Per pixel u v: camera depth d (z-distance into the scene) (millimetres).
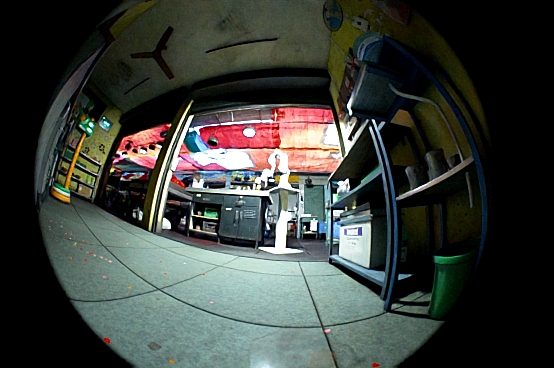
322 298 435
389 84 253
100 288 137
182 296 349
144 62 1520
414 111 430
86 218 656
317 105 1952
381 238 570
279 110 2915
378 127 431
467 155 136
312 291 519
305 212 6326
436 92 230
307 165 5296
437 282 105
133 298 207
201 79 2227
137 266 435
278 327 261
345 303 357
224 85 2075
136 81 1885
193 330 191
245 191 2210
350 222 863
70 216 397
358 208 773
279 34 1398
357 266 636
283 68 1969
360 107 375
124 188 3997
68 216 364
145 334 100
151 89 2228
